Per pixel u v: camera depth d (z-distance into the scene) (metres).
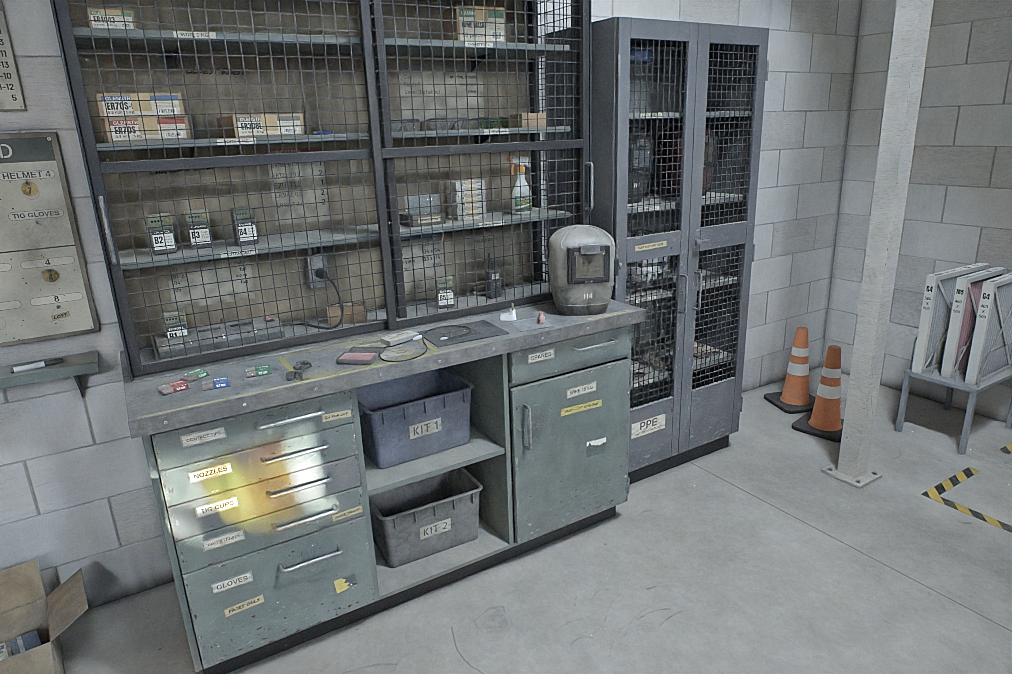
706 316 3.290
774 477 3.030
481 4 2.530
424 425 2.241
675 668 1.981
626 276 2.870
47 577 2.223
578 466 2.494
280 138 2.003
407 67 2.439
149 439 1.692
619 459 2.603
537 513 2.442
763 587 2.313
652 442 2.952
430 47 2.216
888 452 3.215
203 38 1.833
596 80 2.480
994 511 2.699
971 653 1.986
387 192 2.174
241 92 2.171
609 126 2.466
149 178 2.092
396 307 2.303
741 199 2.940
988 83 3.256
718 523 2.697
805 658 1.997
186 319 2.251
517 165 2.785
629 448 2.882
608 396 2.488
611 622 2.177
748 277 3.025
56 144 1.928
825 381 3.389
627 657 2.029
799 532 2.616
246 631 1.941
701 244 2.811
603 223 2.601
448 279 2.518
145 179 2.087
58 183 1.953
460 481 2.563
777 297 3.952
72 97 1.636
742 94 2.869
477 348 2.092
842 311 4.168
